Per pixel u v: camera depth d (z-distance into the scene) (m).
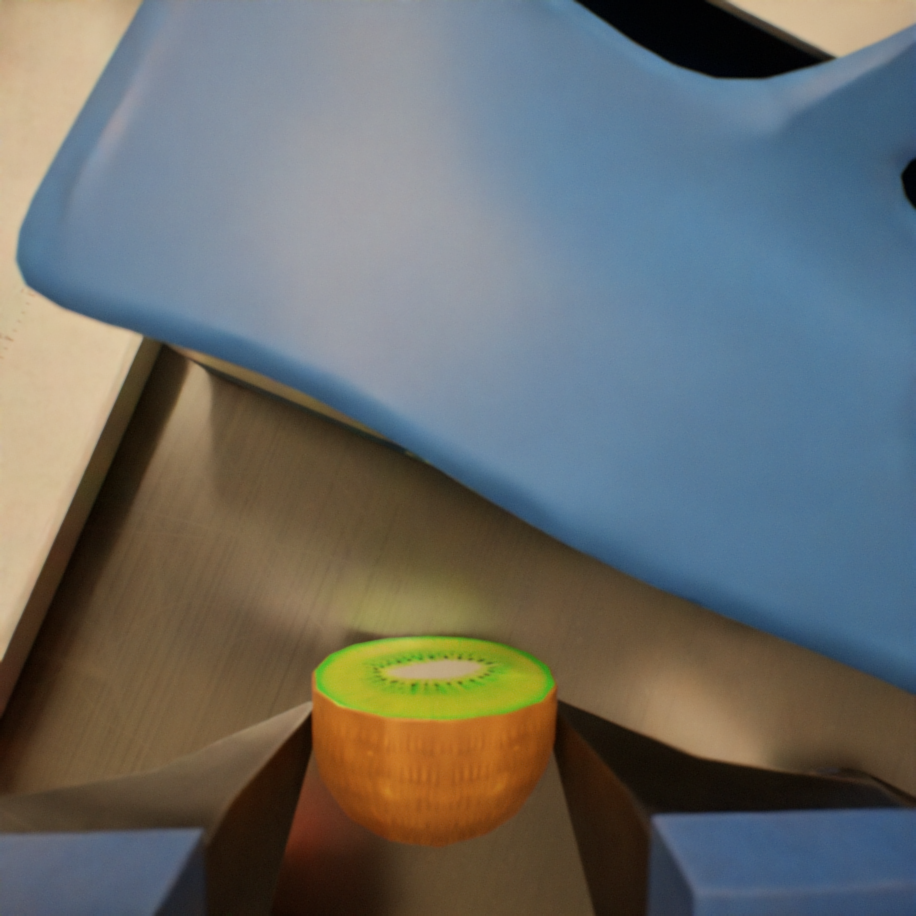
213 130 0.079
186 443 0.144
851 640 0.086
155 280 0.077
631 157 0.091
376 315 0.080
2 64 0.142
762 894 0.055
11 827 0.066
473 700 0.102
